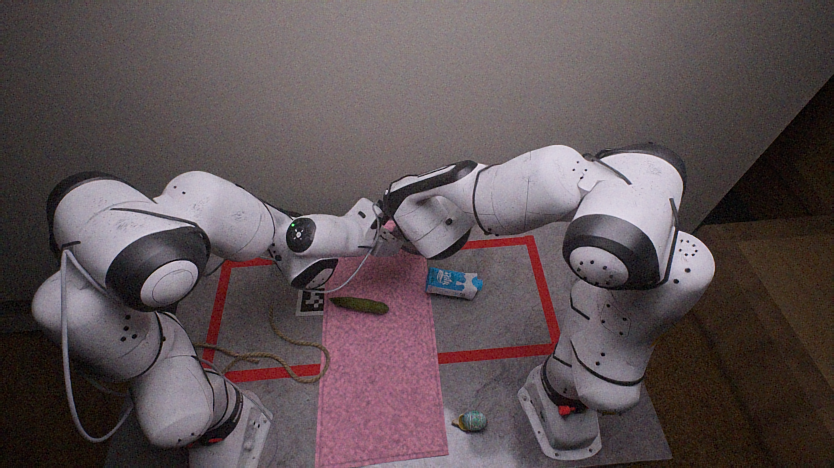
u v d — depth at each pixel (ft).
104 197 1.685
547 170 1.788
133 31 3.010
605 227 1.577
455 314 3.870
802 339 5.186
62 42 3.026
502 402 3.424
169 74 3.296
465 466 3.162
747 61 3.723
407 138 4.051
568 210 1.860
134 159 3.937
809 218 6.252
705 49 3.583
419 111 3.809
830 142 7.175
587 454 3.176
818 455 4.731
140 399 2.246
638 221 1.585
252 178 4.278
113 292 1.581
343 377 3.534
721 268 5.894
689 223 5.750
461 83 3.616
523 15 3.190
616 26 3.335
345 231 2.823
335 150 4.085
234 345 3.714
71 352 1.770
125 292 1.556
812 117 7.438
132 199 1.727
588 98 3.877
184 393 2.273
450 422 3.339
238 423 3.038
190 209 1.846
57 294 1.659
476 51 3.390
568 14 3.218
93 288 1.710
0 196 4.148
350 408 3.392
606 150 1.909
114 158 3.906
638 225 1.579
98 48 3.083
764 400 5.376
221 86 3.421
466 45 3.340
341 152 4.113
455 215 2.713
